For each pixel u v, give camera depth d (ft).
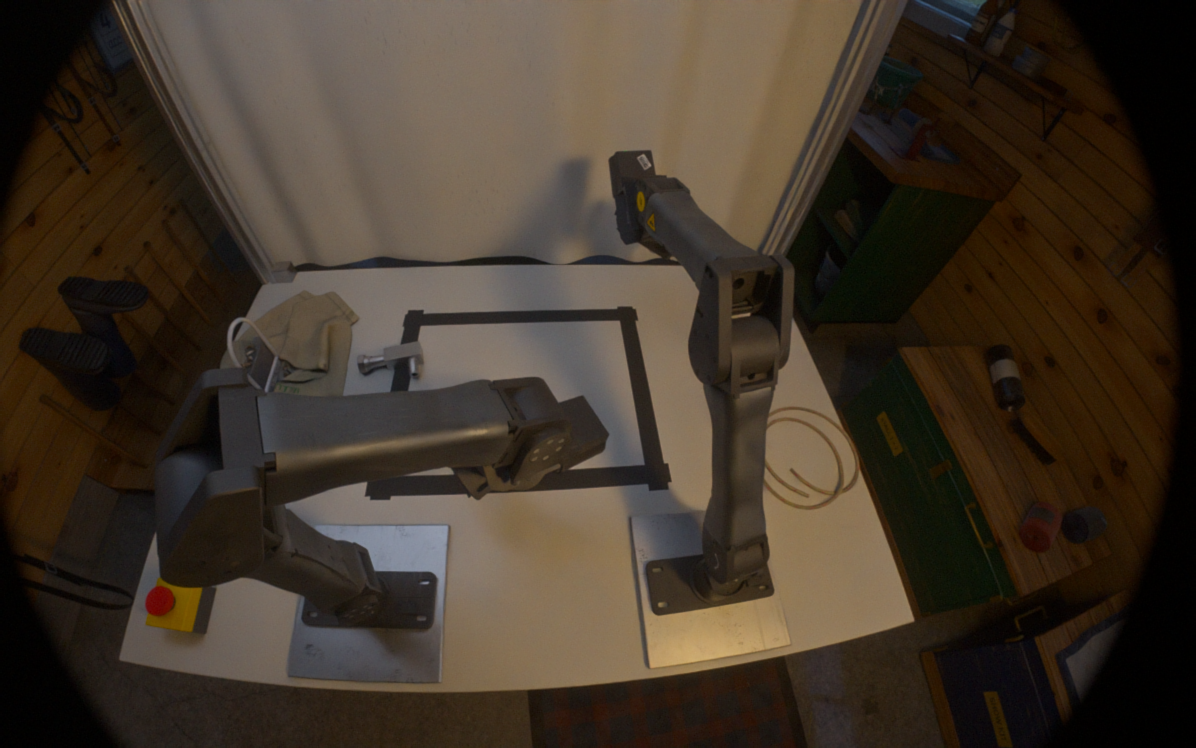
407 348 2.508
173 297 5.219
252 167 2.356
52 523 3.161
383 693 3.444
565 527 2.056
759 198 2.903
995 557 3.060
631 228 1.914
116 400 3.741
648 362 2.700
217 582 0.749
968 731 2.985
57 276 3.363
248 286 5.991
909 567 4.086
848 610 1.866
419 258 3.112
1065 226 3.620
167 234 5.037
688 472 2.273
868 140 4.521
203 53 1.762
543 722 3.430
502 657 1.691
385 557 1.860
